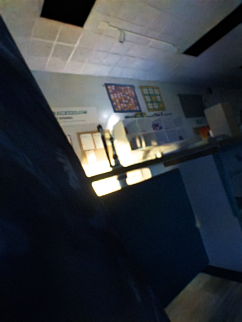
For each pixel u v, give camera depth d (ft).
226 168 5.262
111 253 0.459
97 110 11.134
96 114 11.018
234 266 4.034
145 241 3.602
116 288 0.398
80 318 0.230
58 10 6.864
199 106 17.906
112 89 12.193
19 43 7.790
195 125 16.818
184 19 9.279
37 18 6.907
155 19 8.716
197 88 18.754
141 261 3.445
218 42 12.268
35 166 0.344
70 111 10.119
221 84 20.926
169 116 13.463
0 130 0.284
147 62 12.092
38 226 0.248
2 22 0.583
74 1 6.713
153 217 3.856
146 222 3.727
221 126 5.048
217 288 4.110
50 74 10.096
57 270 0.236
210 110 5.191
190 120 16.570
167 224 4.019
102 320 0.290
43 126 0.466
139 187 3.849
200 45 11.930
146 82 14.485
